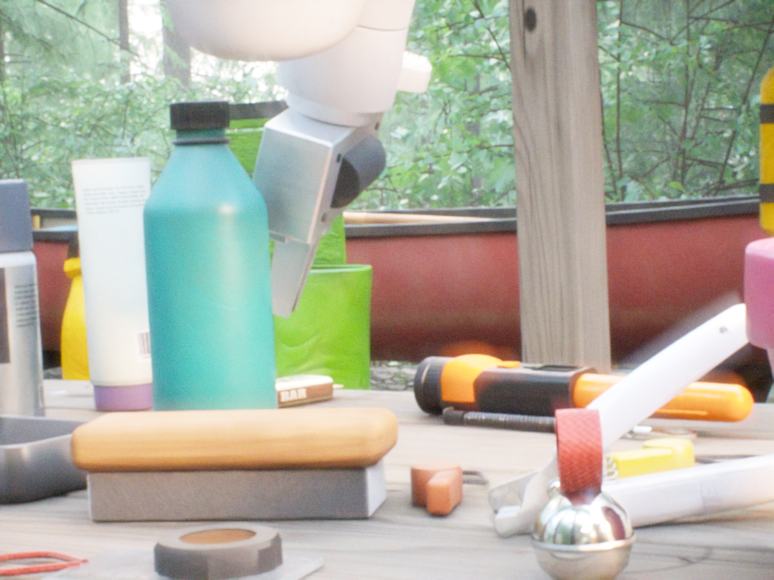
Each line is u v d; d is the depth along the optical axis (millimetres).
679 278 3935
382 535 834
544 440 1074
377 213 5220
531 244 2484
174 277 1079
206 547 744
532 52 2458
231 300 1079
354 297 2700
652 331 4027
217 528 781
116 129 17522
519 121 2477
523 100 2471
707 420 1060
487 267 4111
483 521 854
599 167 2504
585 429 704
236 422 877
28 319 1175
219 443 871
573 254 2454
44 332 4911
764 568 737
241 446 870
